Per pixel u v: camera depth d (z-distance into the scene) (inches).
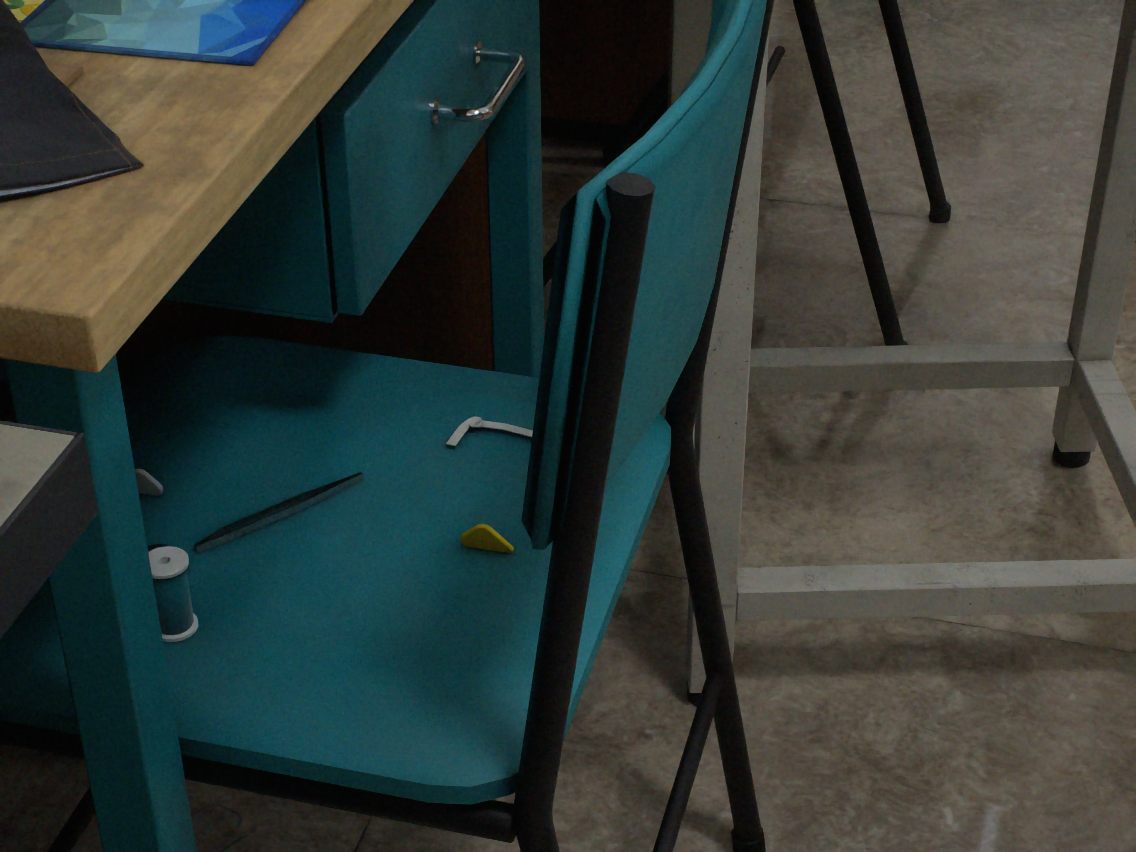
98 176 37.82
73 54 42.70
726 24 40.07
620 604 74.80
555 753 41.71
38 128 39.09
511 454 52.05
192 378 55.21
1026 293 93.54
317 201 48.33
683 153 36.49
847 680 71.21
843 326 91.21
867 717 69.61
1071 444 81.18
